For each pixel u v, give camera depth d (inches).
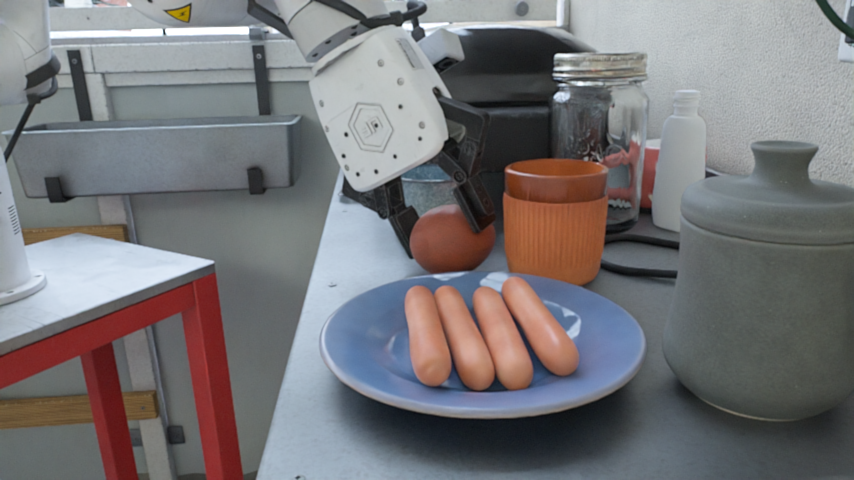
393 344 15.12
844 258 10.86
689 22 30.22
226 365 35.67
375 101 18.41
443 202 22.70
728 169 27.48
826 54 21.20
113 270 32.90
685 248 12.57
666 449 11.45
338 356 13.56
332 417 12.71
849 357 11.60
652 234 24.22
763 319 11.39
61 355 27.39
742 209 11.16
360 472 11.04
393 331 15.69
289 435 12.15
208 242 50.89
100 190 42.22
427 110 17.89
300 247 51.70
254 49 45.82
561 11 48.88
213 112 47.95
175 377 54.11
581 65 22.36
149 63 45.64
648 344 15.44
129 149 41.42
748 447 11.45
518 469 11.01
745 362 11.65
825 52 21.24
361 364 13.38
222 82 46.93
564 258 18.24
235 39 46.63
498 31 28.75
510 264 19.44
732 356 11.78
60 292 30.02
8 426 52.11
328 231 25.72
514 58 27.93
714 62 28.18
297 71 47.17
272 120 46.93
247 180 42.88
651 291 18.70
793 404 11.54
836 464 10.94
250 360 54.27
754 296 11.37
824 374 11.42
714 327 11.99
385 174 19.22
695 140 23.19
